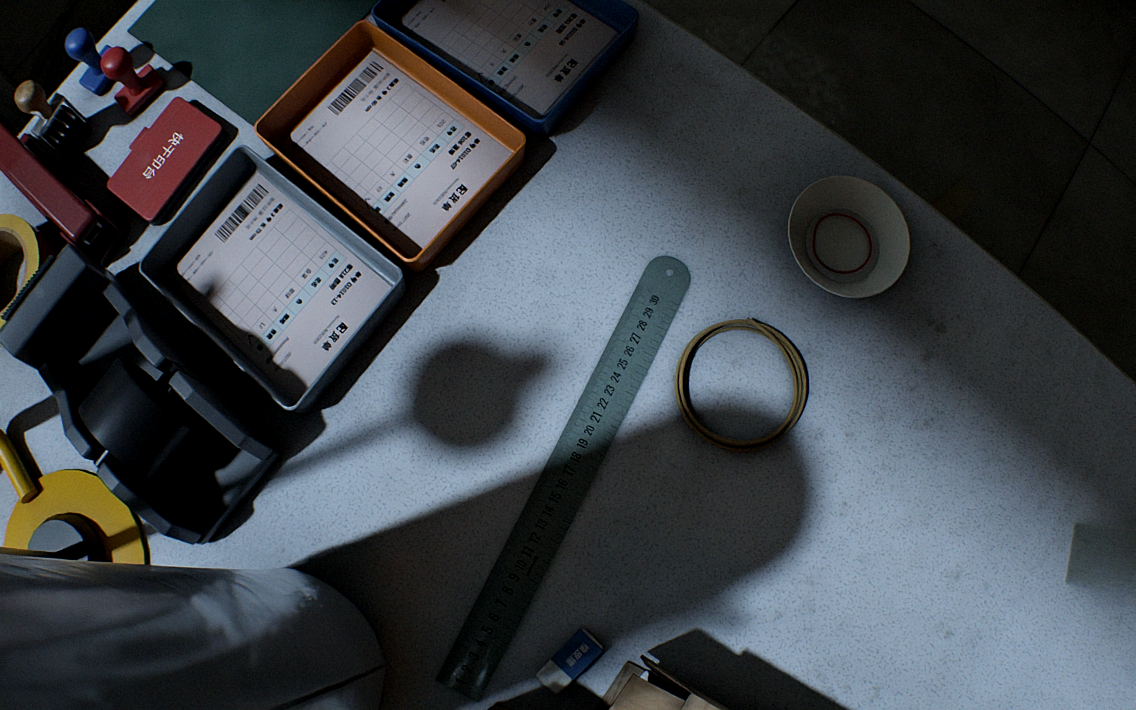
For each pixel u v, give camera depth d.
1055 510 0.600
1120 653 0.572
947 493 0.605
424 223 0.649
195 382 0.558
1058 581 0.587
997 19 1.555
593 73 0.654
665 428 0.618
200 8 0.701
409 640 0.587
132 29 0.699
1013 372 0.624
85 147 0.676
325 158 0.662
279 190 0.657
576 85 0.641
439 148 0.663
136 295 0.645
